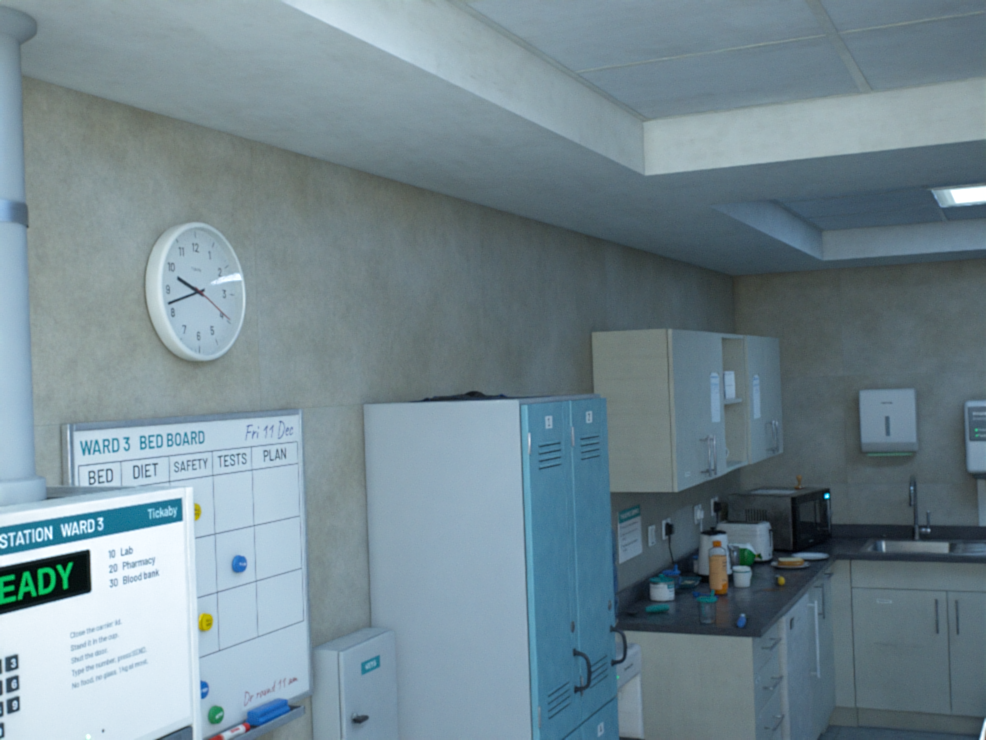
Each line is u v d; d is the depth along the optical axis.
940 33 2.547
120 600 1.731
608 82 2.868
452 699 2.951
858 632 6.094
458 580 2.940
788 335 6.794
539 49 2.557
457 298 3.575
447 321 3.508
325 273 2.907
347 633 2.941
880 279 6.587
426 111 2.433
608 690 3.329
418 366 3.332
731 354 5.741
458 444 2.936
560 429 3.062
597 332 4.643
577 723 3.100
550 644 2.948
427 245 3.408
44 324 2.072
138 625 1.763
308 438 2.814
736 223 4.471
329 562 2.878
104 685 1.695
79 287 2.151
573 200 3.735
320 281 2.885
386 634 2.935
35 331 2.052
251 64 2.032
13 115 1.717
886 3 2.322
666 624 4.532
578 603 3.138
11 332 1.700
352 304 3.018
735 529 5.925
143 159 2.320
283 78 2.132
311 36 1.882
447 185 3.361
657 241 4.980
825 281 6.708
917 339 6.513
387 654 2.935
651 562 5.274
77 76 2.067
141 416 2.289
